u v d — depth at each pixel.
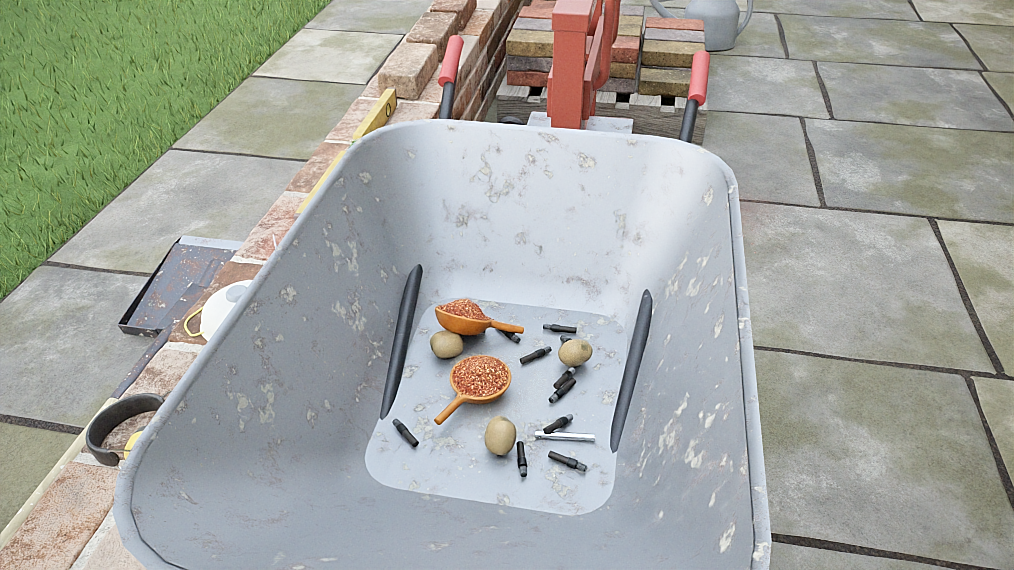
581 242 1.275
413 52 2.066
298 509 0.853
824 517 1.342
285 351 0.961
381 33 3.208
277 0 3.583
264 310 0.941
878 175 2.257
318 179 1.677
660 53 2.450
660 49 2.462
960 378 1.605
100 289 1.861
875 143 2.412
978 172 2.267
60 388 1.601
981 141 2.417
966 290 1.840
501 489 0.992
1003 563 1.270
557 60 1.693
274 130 2.512
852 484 1.396
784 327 1.733
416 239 1.293
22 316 1.784
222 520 0.758
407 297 1.243
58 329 1.747
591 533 0.909
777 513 1.349
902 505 1.359
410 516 0.907
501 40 2.726
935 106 2.614
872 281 1.862
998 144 2.401
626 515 0.927
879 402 1.553
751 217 2.087
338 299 1.087
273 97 2.711
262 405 0.903
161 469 0.751
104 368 1.646
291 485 0.893
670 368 1.028
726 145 2.407
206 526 0.734
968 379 1.609
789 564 1.272
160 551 0.662
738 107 2.619
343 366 1.065
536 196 1.277
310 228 1.062
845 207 2.130
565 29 1.643
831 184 2.220
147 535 0.676
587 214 1.267
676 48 2.467
